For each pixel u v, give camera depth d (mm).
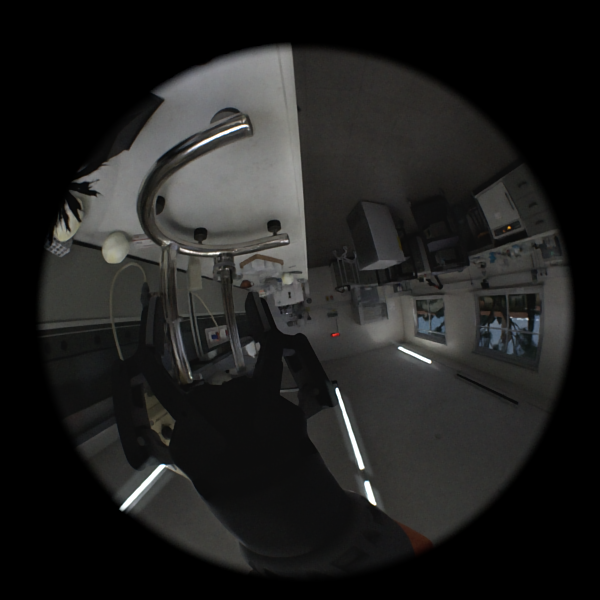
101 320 198
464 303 2038
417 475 617
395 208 1683
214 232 487
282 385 3494
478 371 1554
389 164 871
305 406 89
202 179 225
